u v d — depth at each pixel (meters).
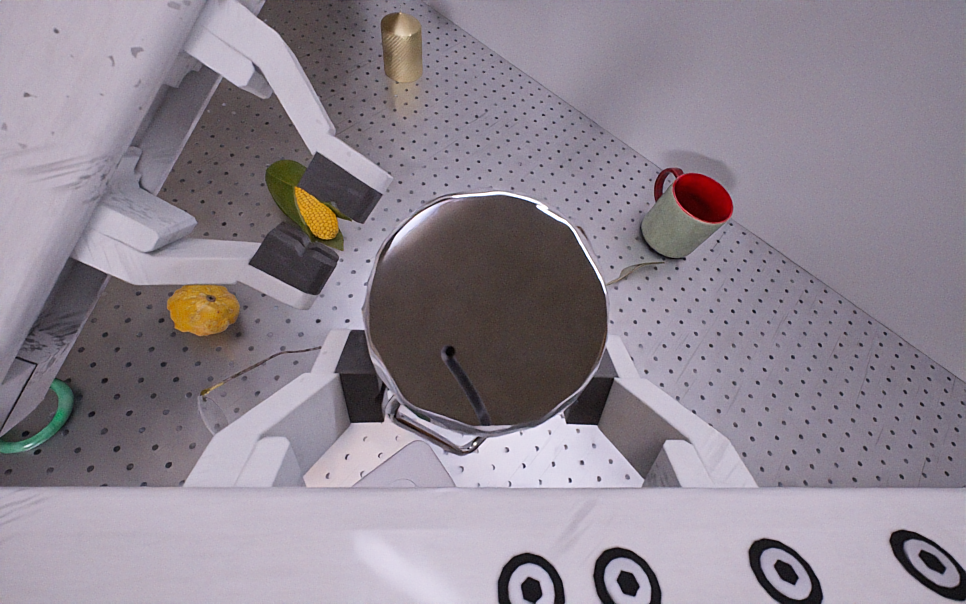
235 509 0.053
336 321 0.491
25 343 0.098
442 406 0.074
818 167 0.532
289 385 0.081
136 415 0.416
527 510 0.055
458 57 0.754
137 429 0.410
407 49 0.651
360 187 0.095
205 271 0.091
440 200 0.077
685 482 0.067
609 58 0.630
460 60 0.751
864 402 0.541
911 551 0.052
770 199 0.600
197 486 0.062
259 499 0.054
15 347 0.083
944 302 0.532
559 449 0.459
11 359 0.084
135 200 0.091
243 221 0.535
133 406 0.419
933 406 0.553
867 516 0.056
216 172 0.564
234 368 0.450
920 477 0.503
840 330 0.590
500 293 0.077
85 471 0.388
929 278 0.526
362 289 0.514
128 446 0.402
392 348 0.073
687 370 0.526
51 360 0.102
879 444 0.516
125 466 0.395
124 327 0.453
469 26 0.779
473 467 0.438
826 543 0.053
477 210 0.077
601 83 0.666
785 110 0.516
